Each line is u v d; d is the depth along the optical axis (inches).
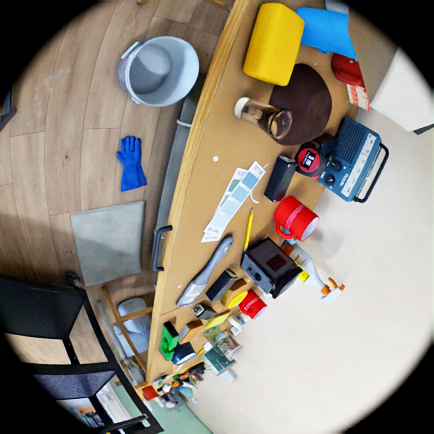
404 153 19.61
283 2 8.18
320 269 31.64
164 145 44.15
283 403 39.52
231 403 56.89
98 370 28.18
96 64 25.18
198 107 11.86
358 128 19.46
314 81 12.19
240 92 11.44
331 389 29.75
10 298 27.20
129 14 21.93
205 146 12.42
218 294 23.21
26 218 30.83
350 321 27.84
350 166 20.98
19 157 24.48
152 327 23.80
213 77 10.59
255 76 9.86
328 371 30.63
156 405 86.15
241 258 24.29
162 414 82.12
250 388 48.12
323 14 7.81
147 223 53.75
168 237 16.42
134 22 23.64
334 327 30.06
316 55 12.71
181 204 14.43
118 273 55.02
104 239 47.28
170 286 18.76
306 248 33.19
